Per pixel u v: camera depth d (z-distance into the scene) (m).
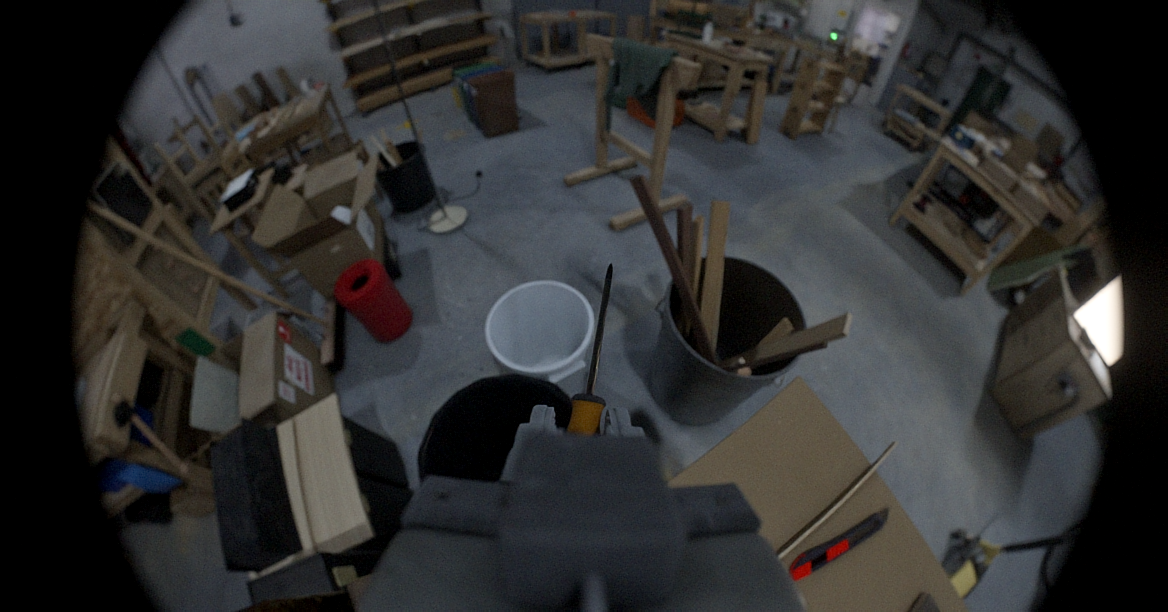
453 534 0.065
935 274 1.857
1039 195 1.024
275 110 1.896
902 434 1.216
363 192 1.281
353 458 0.842
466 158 2.491
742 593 0.051
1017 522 0.819
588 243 1.874
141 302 0.600
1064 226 1.293
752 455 0.383
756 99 2.380
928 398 1.309
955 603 0.222
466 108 2.851
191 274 0.930
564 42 4.551
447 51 3.469
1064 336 0.767
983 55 3.030
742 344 1.291
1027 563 0.665
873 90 4.471
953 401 1.284
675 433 1.282
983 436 1.143
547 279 1.722
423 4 3.046
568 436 0.076
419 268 1.780
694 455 1.231
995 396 1.246
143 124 1.491
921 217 1.873
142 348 0.533
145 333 0.645
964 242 1.751
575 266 1.773
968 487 1.008
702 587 0.054
